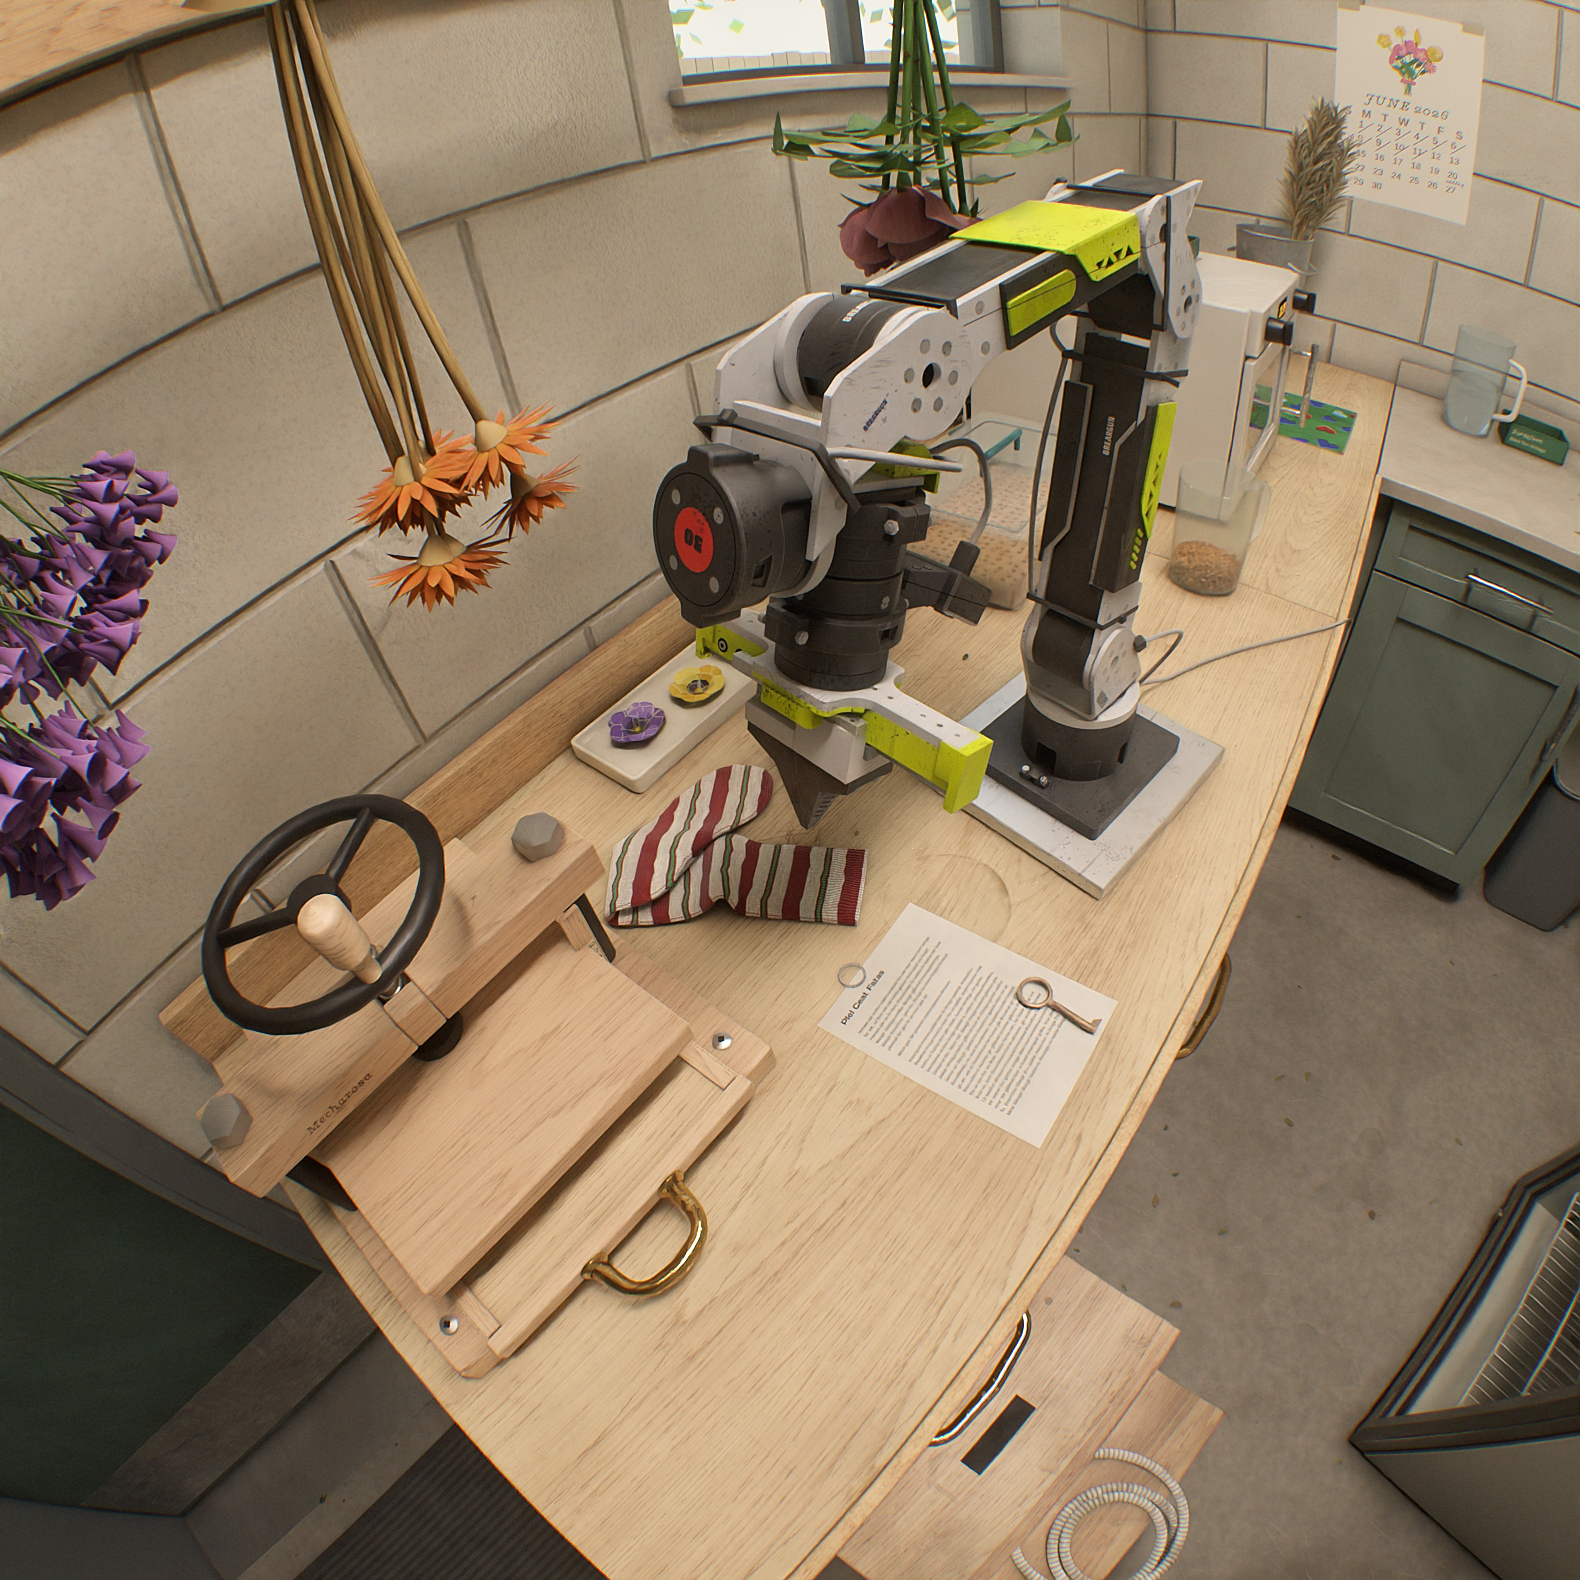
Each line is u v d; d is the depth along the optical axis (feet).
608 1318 1.413
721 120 2.061
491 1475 3.144
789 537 1.005
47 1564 1.566
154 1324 2.431
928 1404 1.231
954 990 1.871
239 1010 1.080
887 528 1.080
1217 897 1.933
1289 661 2.522
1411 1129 3.771
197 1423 2.721
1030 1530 1.792
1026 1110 1.635
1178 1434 2.436
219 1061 1.914
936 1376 1.269
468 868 1.610
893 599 1.209
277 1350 3.094
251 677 1.741
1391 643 4.031
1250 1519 2.522
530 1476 1.173
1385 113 3.235
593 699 2.652
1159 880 2.000
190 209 1.154
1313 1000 4.525
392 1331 1.393
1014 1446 2.008
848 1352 1.326
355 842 1.332
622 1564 1.042
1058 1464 1.937
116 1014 1.671
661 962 2.031
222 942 1.198
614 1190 1.498
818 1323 1.374
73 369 1.121
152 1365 2.445
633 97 1.808
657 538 1.083
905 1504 1.920
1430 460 3.554
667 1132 1.580
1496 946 4.439
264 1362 3.036
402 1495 3.026
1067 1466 1.926
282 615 1.751
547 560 2.348
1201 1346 3.254
